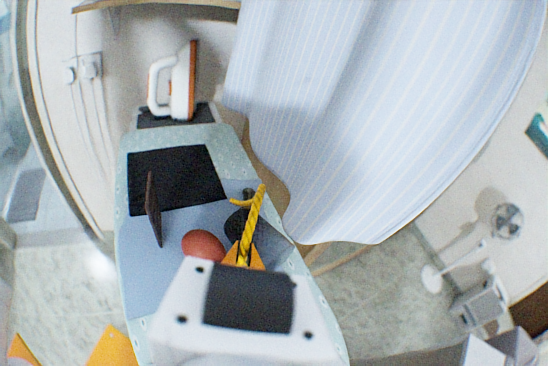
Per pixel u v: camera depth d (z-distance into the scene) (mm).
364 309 1183
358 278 1350
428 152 137
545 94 570
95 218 874
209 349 69
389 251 1595
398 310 1212
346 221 205
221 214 418
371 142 143
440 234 1578
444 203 1537
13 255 557
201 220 394
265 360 69
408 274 1464
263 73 299
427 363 390
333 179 173
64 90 431
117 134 667
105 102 558
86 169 678
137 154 453
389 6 101
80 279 777
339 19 171
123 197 368
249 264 204
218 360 64
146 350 202
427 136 134
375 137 140
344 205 184
